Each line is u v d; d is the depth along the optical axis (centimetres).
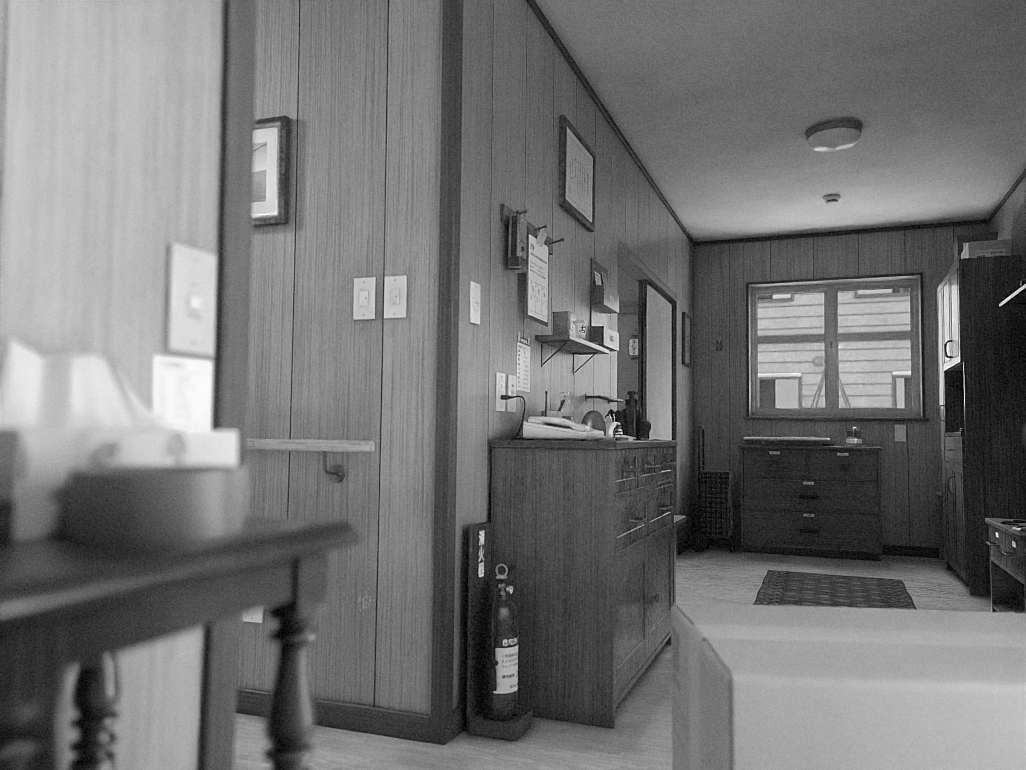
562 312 304.2
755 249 658.3
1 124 76.6
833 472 588.8
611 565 243.5
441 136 237.8
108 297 87.0
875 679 117.3
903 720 116.2
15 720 46.0
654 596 294.3
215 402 101.2
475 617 240.0
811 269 642.2
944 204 563.4
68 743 82.4
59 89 82.0
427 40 242.7
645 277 508.1
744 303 658.8
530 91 301.7
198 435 78.4
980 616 160.1
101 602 48.7
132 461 71.1
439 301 234.9
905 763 115.8
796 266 646.3
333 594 243.1
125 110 89.5
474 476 249.9
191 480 60.2
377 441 240.9
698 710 138.9
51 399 72.4
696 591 453.2
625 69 359.1
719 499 604.9
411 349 238.7
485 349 259.1
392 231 243.3
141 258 91.1
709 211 582.7
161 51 94.5
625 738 233.3
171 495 59.4
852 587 470.8
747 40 332.9
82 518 59.4
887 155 466.6
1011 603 399.7
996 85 375.8
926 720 116.1
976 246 483.9
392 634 235.4
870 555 579.2
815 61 351.2
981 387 463.0
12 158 77.3
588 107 376.4
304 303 253.0
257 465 255.7
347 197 249.6
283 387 253.9
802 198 550.0
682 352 617.7
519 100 290.6
